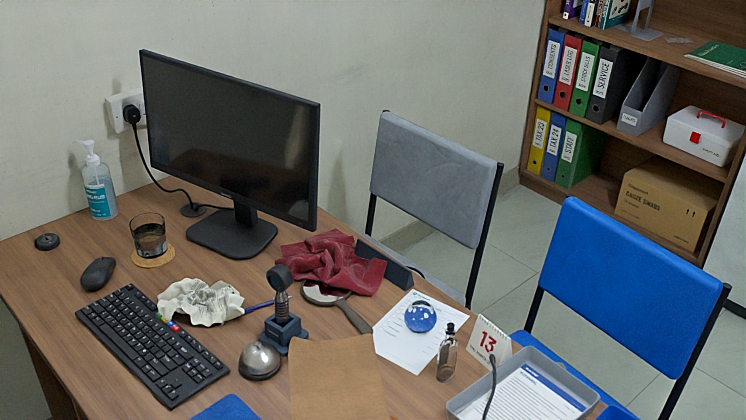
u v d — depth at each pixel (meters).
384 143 2.111
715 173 2.615
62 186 1.800
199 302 1.545
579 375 1.812
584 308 1.757
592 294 1.729
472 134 2.956
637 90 2.856
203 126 1.634
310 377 1.396
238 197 1.671
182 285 1.547
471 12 2.600
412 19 2.403
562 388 1.384
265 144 1.553
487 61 2.801
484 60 2.785
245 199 1.661
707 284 1.493
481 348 1.432
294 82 2.171
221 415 1.313
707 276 1.505
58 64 1.656
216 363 1.398
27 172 1.721
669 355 1.596
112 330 1.466
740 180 2.411
